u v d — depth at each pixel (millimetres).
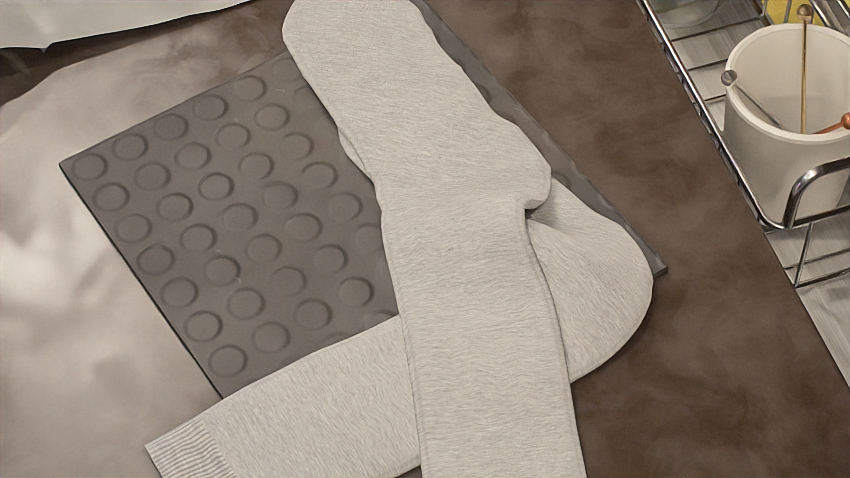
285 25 948
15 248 875
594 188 887
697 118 918
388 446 799
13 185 898
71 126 919
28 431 816
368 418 804
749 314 848
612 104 924
